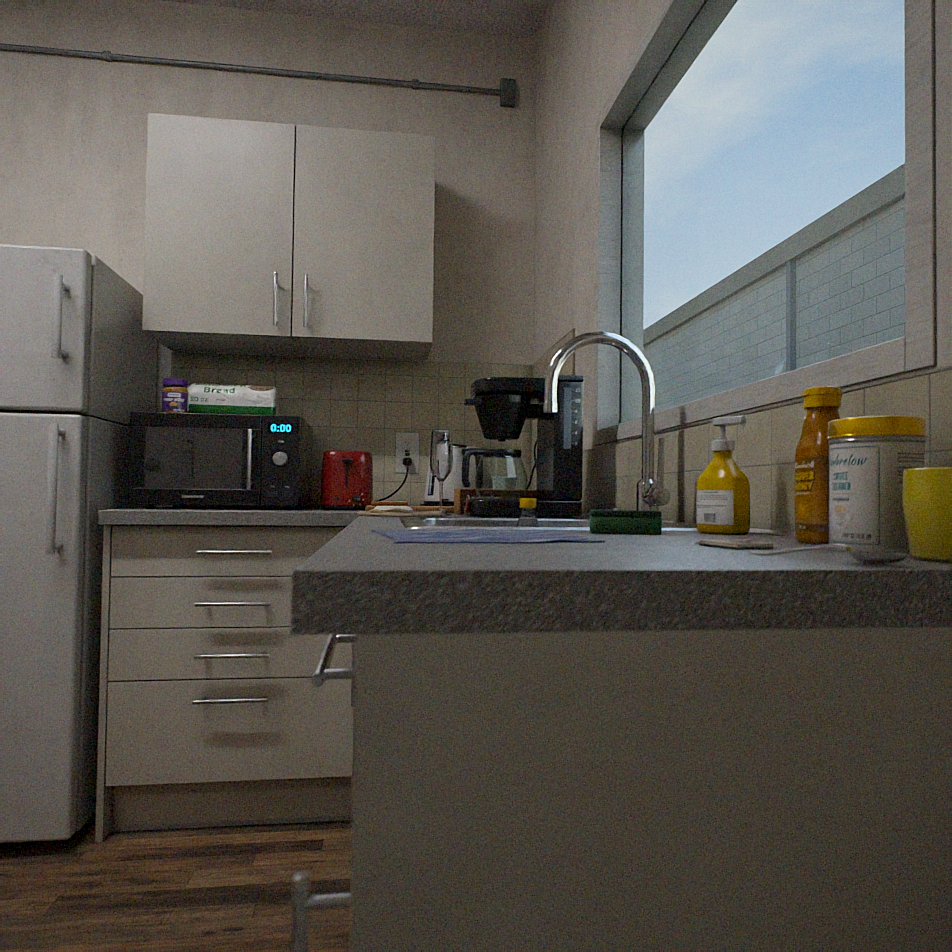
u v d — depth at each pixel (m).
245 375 2.566
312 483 2.588
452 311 2.683
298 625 0.442
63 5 2.520
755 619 0.484
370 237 2.327
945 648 0.503
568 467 1.669
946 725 0.501
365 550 0.614
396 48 2.680
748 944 0.477
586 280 2.016
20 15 2.499
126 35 2.547
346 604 0.447
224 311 2.257
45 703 1.853
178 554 1.972
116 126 2.534
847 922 0.487
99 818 1.927
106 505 2.066
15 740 1.841
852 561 0.563
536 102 2.742
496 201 2.718
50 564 1.863
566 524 1.510
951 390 0.700
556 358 1.301
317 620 0.444
